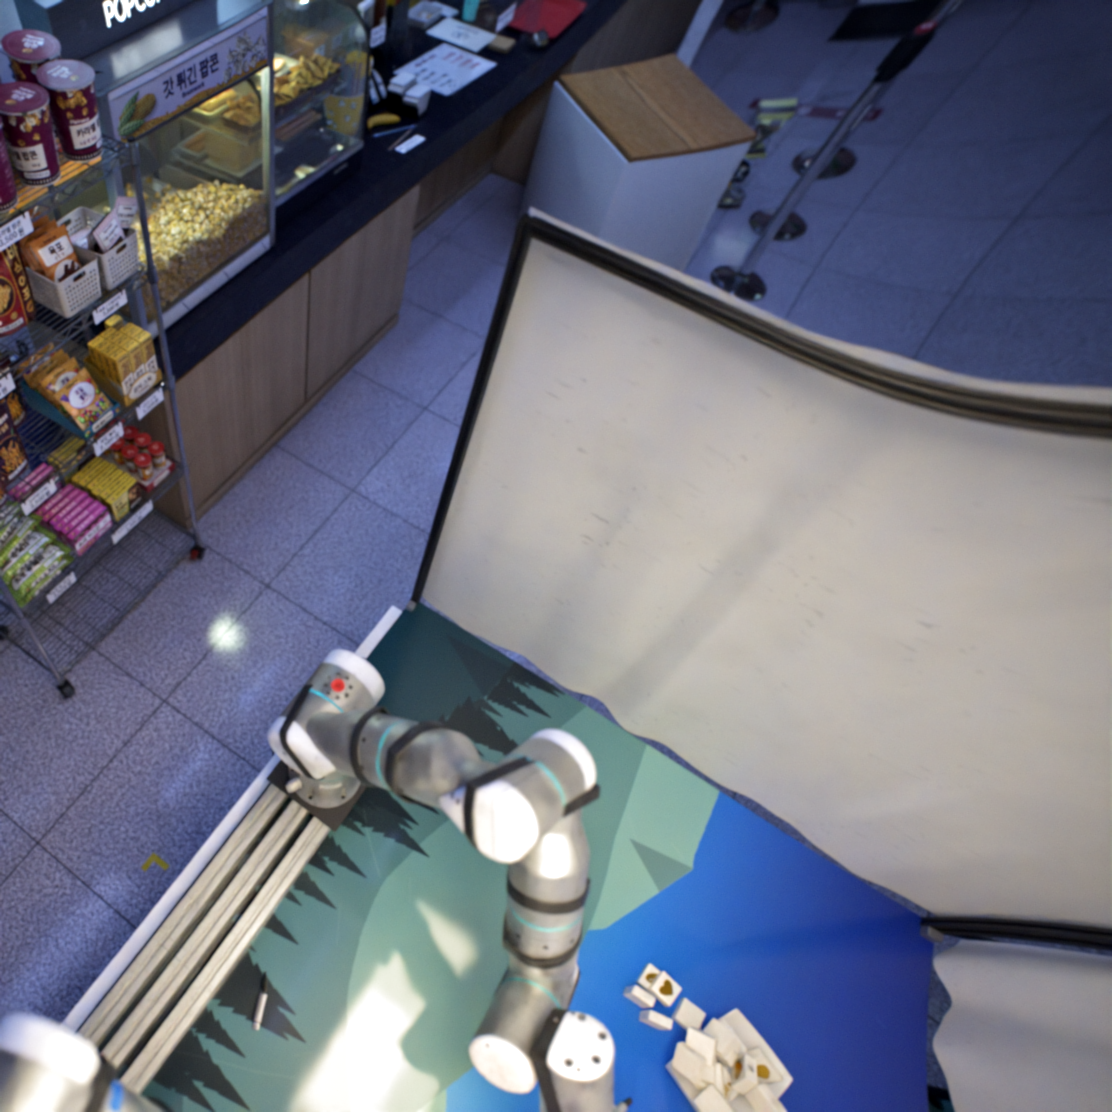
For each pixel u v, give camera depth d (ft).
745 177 13.967
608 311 3.341
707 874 4.972
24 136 4.566
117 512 7.612
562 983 3.430
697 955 4.701
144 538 9.662
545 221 3.178
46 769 8.034
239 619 9.084
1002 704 3.591
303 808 4.979
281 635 8.989
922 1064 4.508
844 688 3.992
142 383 6.851
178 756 8.159
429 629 5.885
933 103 15.693
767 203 14.476
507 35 11.286
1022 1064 4.255
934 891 4.754
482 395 4.081
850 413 3.018
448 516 5.104
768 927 4.802
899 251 13.574
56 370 6.489
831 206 14.374
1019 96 15.401
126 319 7.130
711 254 13.534
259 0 6.128
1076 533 2.935
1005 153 14.657
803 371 2.984
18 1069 1.997
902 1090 4.437
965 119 15.310
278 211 8.102
